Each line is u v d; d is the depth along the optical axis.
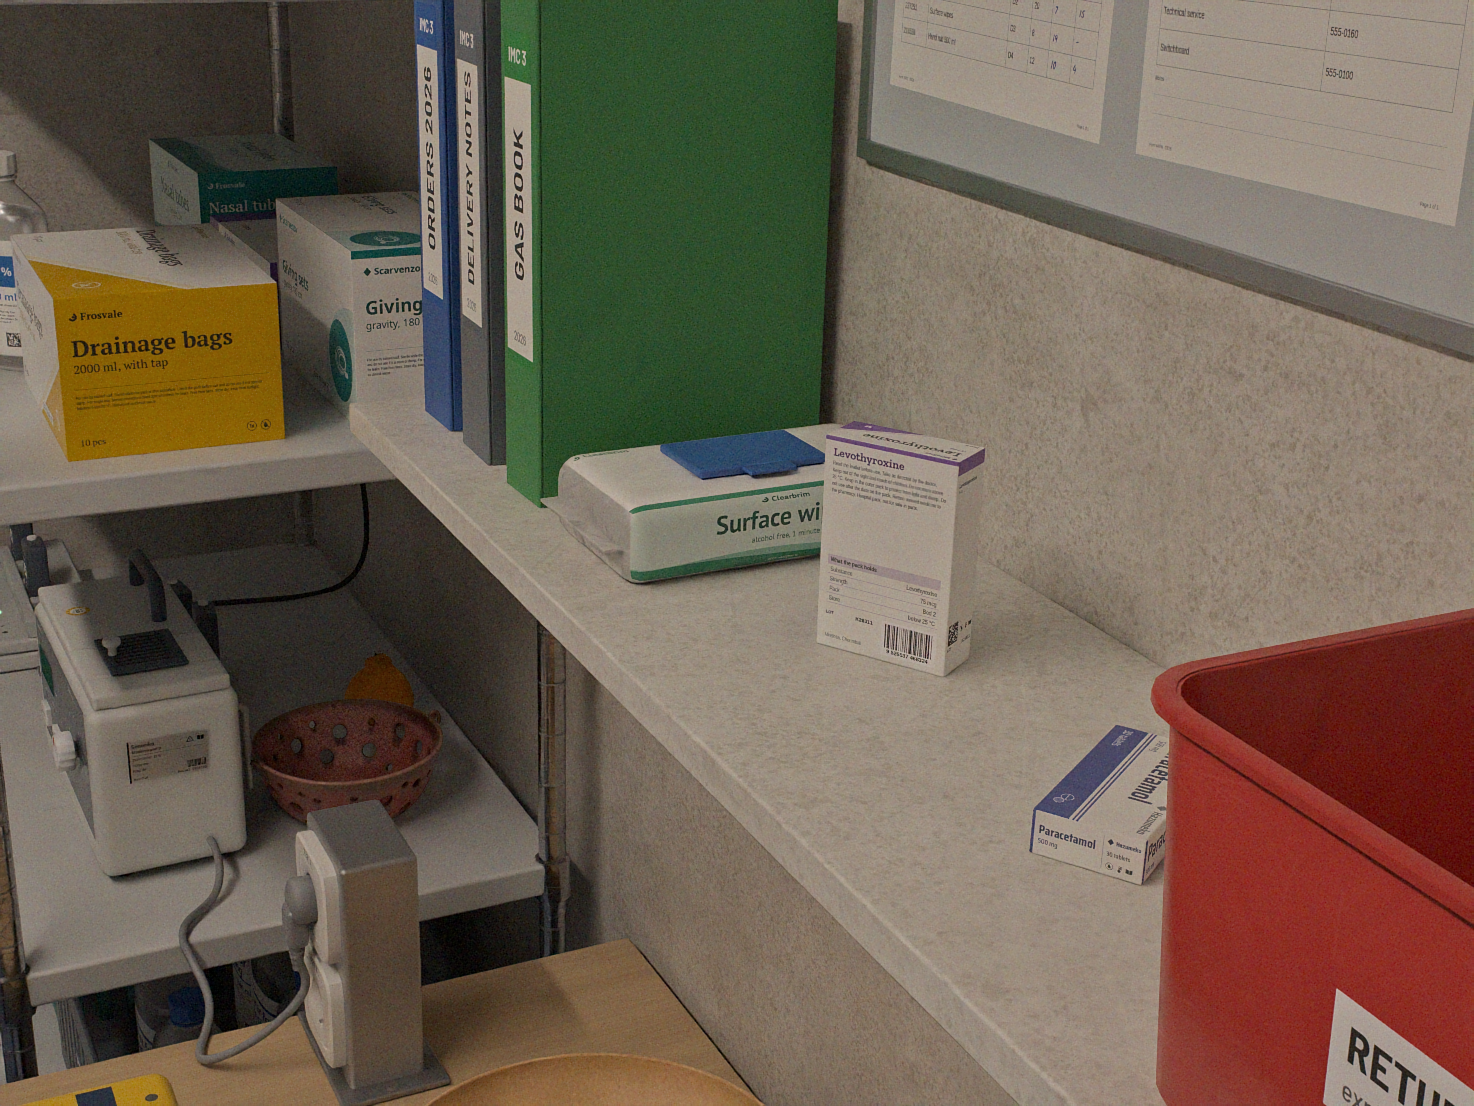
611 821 1.774
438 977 2.402
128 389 1.508
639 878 1.729
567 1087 1.439
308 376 1.733
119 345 1.494
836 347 1.274
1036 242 1.056
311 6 2.342
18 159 2.352
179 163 2.099
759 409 1.254
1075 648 1.021
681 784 1.612
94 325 1.481
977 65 1.073
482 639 2.056
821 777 0.874
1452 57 0.773
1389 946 0.533
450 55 1.256
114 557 2.566
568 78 1.118
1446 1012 0.517
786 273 1.230
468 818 1.856
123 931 1.652
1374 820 0.682
